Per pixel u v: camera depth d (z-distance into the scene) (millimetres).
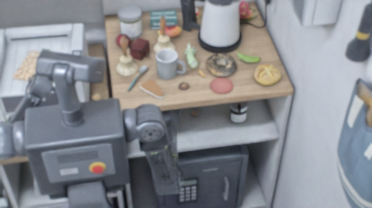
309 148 2049
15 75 2122
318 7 1593
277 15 2230
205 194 2566
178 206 2599
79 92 2090
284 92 2104
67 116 1582
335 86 1728
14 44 2256
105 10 2399
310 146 2035
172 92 2090
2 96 2057
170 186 1929
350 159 1496
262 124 2368
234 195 2613
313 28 1851
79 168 1666
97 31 2494
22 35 2246
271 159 2500
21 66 2159
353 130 1483
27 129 1611
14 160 2079
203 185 2512
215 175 2472
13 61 2184
